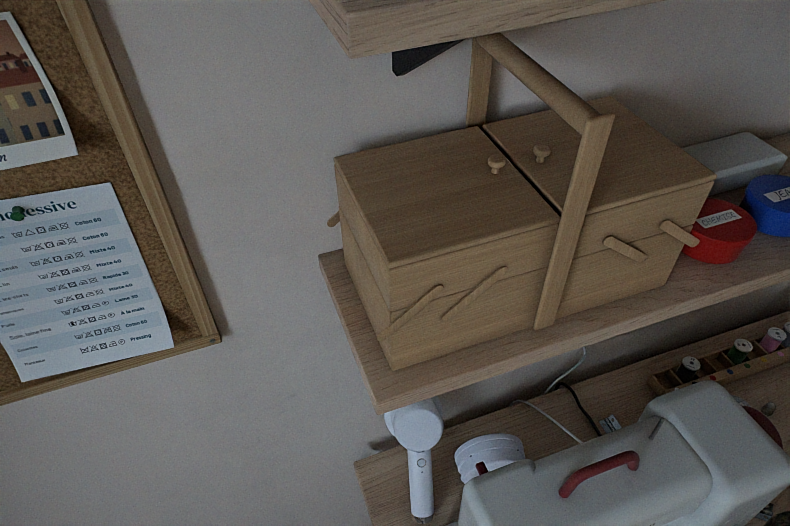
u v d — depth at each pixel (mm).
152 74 449
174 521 926
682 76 657
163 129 481
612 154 521
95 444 726
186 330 636
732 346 1050
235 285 628
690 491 623
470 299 484
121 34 423
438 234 446
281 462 923
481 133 551
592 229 484
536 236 463
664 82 653
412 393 510
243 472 901
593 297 562
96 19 411
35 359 579
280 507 1028
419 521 851
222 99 482
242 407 785
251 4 440
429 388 514
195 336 647
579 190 425
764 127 777
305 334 728
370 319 560
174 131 486
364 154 528
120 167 481
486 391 1012
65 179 472
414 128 571
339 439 940
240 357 713
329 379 815
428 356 528
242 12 442
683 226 532
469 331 524
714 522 659
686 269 613
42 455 705
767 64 694
